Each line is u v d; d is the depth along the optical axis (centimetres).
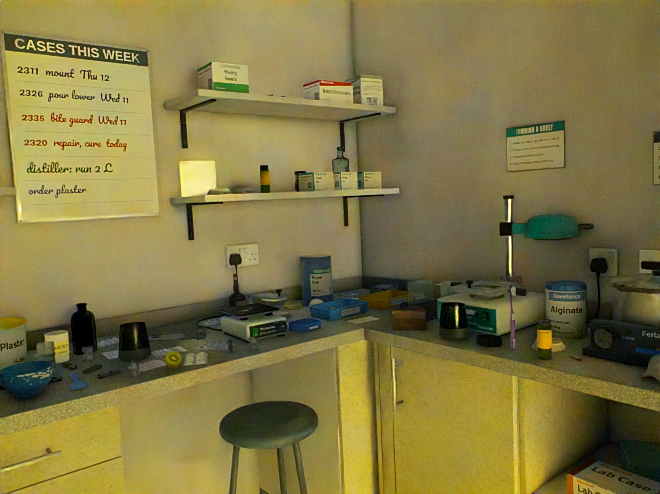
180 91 202.8
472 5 202.9
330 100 220.0
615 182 169.5
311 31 239.2
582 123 175.7
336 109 218.3
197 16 205.9
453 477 163.9
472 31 203.9
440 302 175.2
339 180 224.3
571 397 161.1
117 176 188.6
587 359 137.8
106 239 188.2
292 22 232.8
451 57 212.2
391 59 236.2
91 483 133.5
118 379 140.0
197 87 207.0
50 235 177.2
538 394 149.6
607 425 176.4
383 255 250.9
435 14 216.2
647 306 132.5
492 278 207.0
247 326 168.0
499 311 159.7
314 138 242.4
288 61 232.3
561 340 156.1
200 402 212.6
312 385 194.3
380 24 239.3
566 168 181.1
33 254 174.3
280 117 230.8
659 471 149.8
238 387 222.9
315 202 244.0
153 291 199.2
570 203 181.1
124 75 188.8
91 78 182.2
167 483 205.3
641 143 162.8
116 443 136.9
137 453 197.7
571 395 161.1
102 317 188.3
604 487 138.1
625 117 165.6
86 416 132.2
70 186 179.3
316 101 207.3
